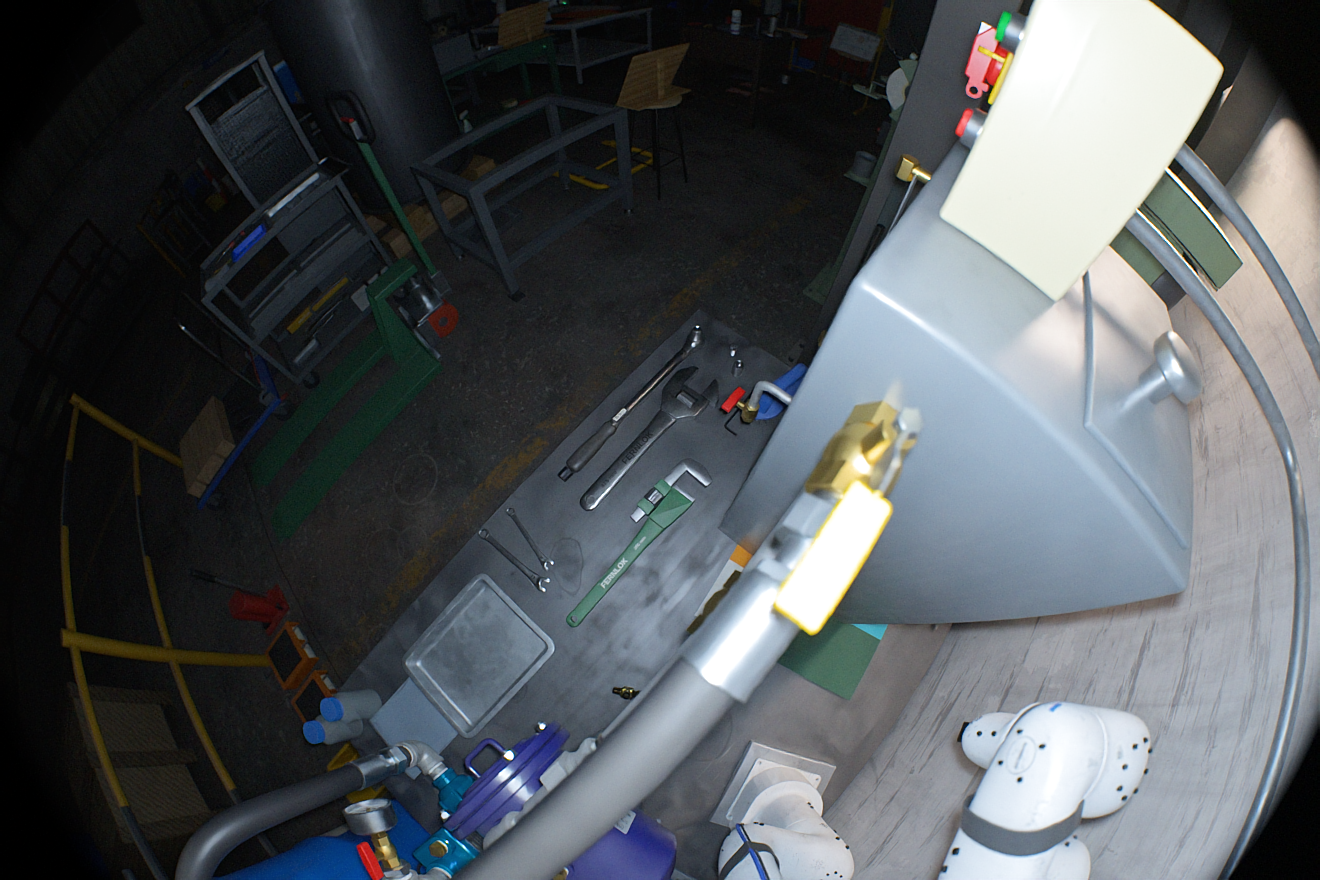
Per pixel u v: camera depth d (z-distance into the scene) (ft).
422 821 1.612
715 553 2.357
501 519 2.457
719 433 2.669
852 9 7.102
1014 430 0.536
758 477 1.435
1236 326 0.565
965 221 0.627
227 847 0.340
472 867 0.414
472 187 4.257
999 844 0.319
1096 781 0.282
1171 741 0.335
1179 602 0.612
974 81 0.615
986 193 0.548
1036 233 0.521
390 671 2.035
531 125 9.178
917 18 8.417
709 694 0.549
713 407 2.726
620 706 2.004
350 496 4.894
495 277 6.468
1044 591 0.699
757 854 0.854
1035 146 0.404
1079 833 0.417
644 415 2.732
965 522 0.789
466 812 0.865
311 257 4.934
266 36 8.766
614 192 6.329
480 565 2.337
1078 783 0.293
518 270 6.510
